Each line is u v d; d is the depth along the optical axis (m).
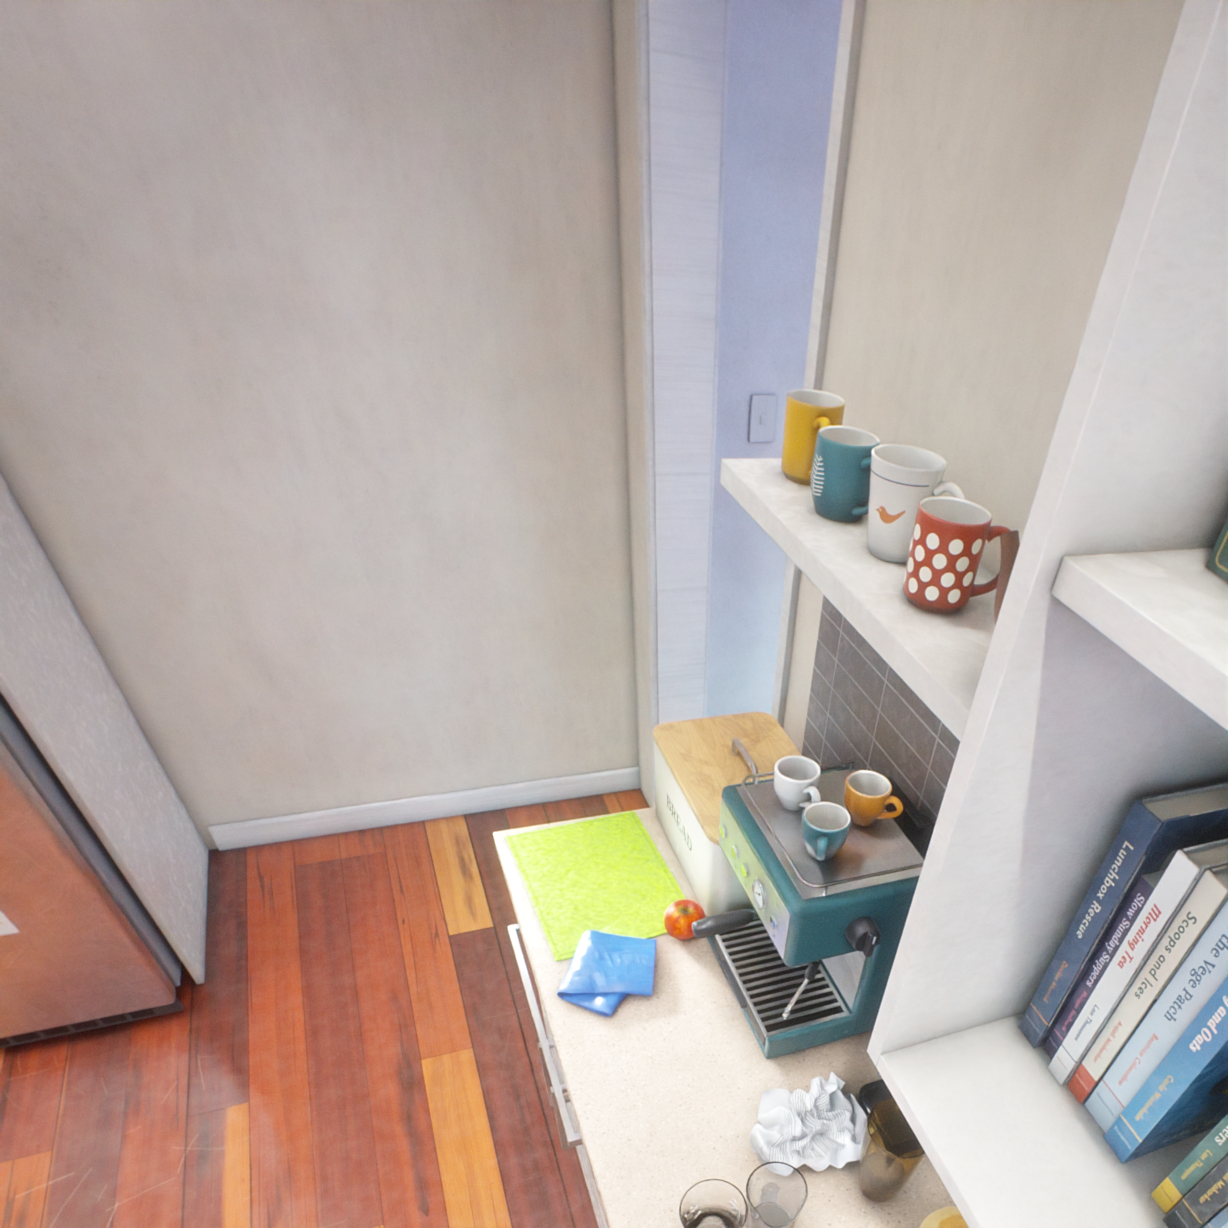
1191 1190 0.589
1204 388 0.353
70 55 1.453
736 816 1.099
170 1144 1.951
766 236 2.038
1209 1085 0.576
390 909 2.532
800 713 1.616
